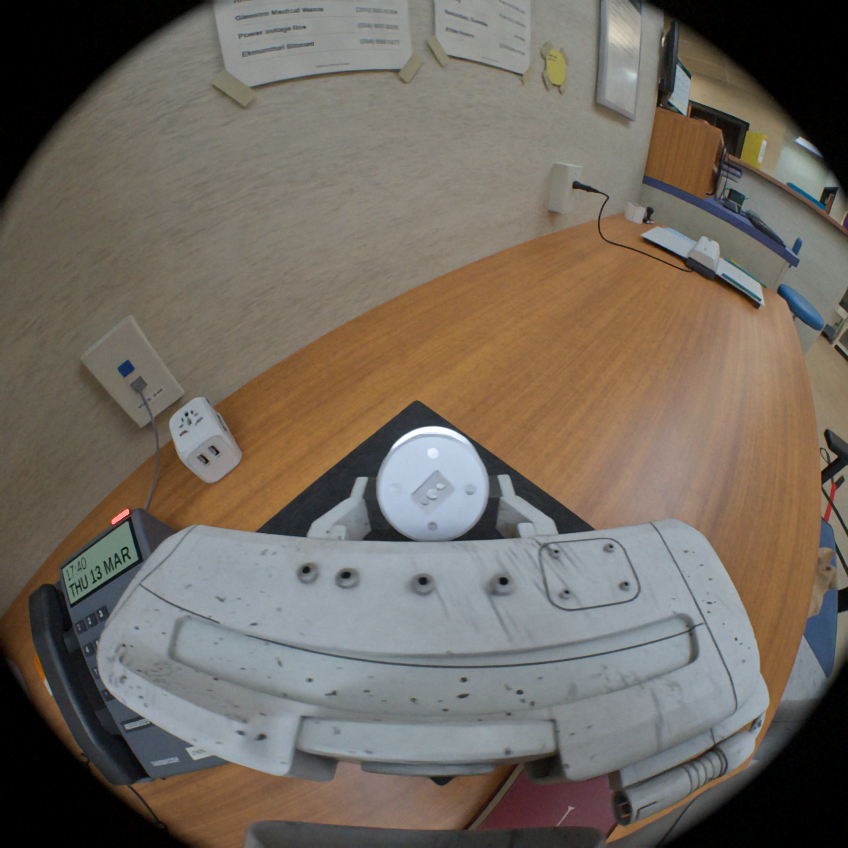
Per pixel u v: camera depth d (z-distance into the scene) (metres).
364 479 0.138
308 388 0.342
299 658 0.061
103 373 0.202
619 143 0.561
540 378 0.335
